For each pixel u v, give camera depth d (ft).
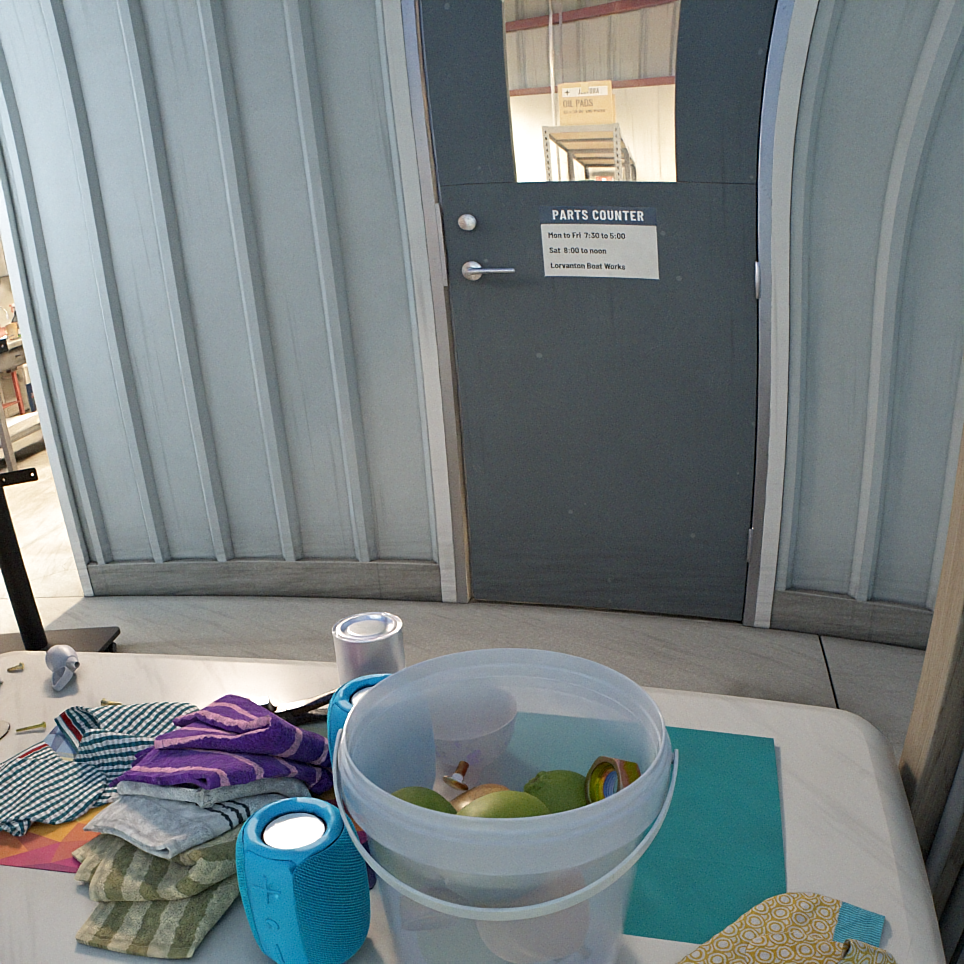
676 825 2.300
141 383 8.053
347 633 2.906
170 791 2.348
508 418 7.136
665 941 1.970
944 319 5.207
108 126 6.267
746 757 2.511
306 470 8.168
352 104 5.673
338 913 1.895
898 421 5.884
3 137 6.540
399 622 2.940
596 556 7.684
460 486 7.691
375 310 6.922
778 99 4.655
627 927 2.023
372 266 6.653
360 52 5.360
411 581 8.483
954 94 4.424
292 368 7.518
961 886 2.648
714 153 5.042
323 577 8.777
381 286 6.756
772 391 6.115
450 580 8.322
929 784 2.498
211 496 8.583
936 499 6.144
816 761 2.479
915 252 5.001
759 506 6.807
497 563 8.071
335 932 1.912
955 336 5.249
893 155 4.688
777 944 1.889
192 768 2.312
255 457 8.241
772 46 4.501
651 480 7.046
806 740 2.576
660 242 5.672
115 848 2.376
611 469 7.114
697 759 2.530
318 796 2.584
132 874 2.260
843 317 5.540
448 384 7.095
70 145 6.465
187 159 6.346
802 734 2.606
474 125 5.483
